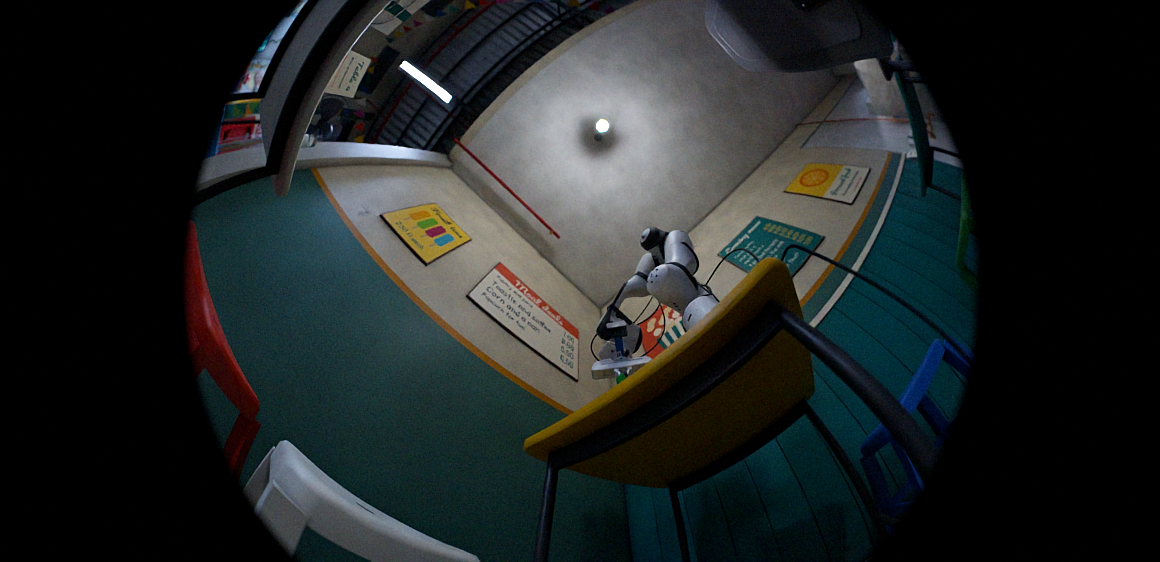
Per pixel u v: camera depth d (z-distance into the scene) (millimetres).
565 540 453
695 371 289
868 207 560
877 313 385
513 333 1139
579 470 434
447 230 1251
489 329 1034
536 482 607
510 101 1697
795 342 288
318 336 345
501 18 2197
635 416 316
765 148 1798
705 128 1785
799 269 913
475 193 2050
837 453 194
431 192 1378
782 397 359
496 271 1416
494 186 2047
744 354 240
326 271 457
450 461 464
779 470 423
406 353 601
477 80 2908
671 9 1131
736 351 253
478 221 1706
